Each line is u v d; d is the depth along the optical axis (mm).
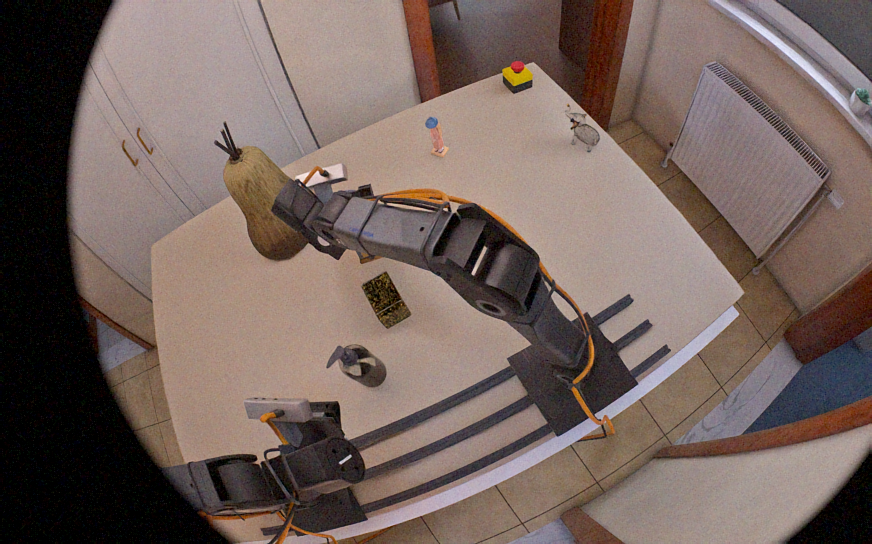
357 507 555
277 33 946
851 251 1188
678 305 831
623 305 817
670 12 1651
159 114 846
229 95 986
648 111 2155
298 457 310
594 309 835
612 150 1089
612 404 716
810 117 1207
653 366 755
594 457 1295
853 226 1152
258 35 918
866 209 1065
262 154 755
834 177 1188
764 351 1485
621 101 2135
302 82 1116
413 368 763
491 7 3083
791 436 533
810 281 1465
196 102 920
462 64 2616
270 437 641
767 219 1493
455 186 1023
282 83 1082
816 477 332
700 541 413
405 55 1265
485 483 627
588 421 699
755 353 1486
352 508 552
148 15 622
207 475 241
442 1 2709
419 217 469
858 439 315
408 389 736
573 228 951
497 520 1146
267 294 844
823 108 1129
